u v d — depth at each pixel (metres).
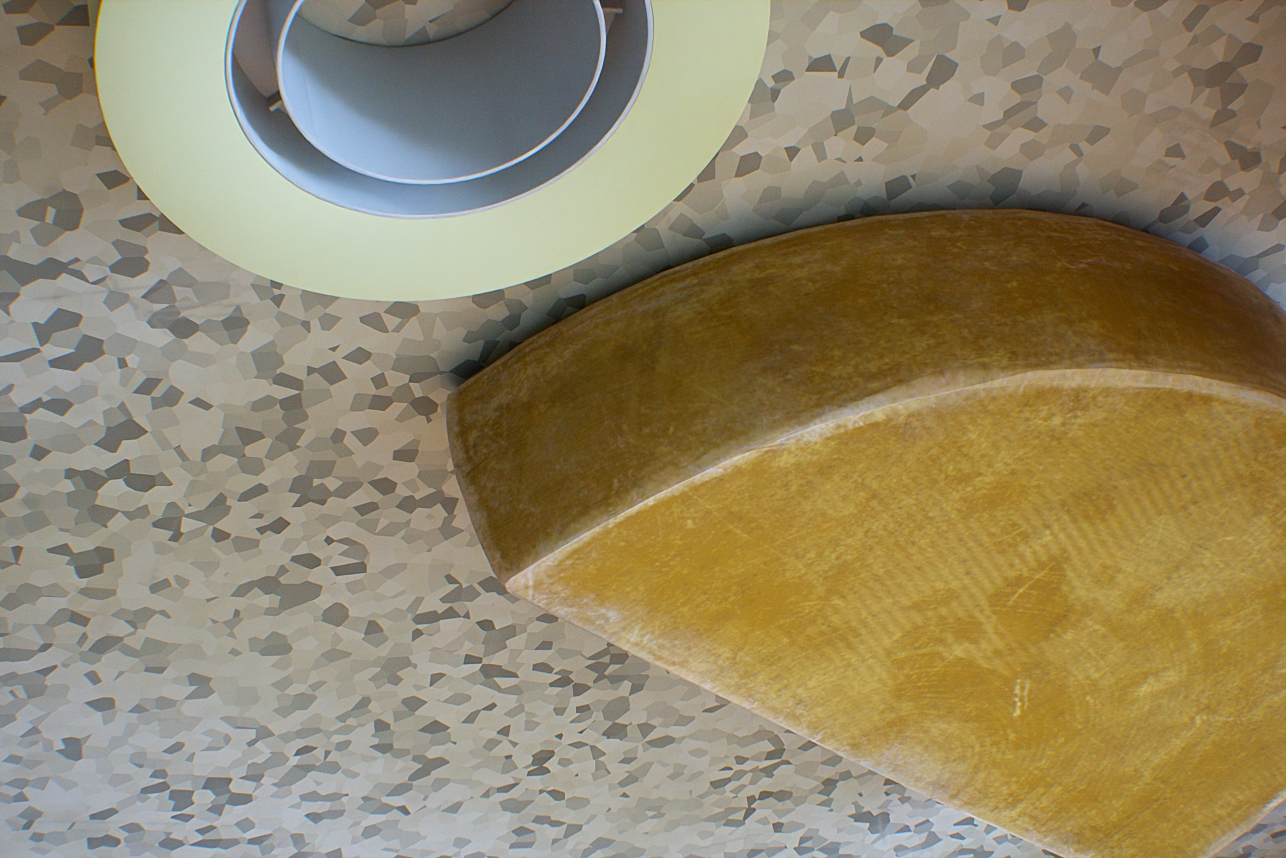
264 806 0.286
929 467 0.216
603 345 0.219
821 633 0.233
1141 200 0.237
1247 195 0.240
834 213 0.227
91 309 0.214
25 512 0.233
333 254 0.190
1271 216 0.244
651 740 0.296
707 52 0.182
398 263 0.192
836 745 0.250
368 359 0.228
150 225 0.207
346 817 0.293
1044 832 0.281
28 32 0.188
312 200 0.184
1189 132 0.231
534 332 0.231
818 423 0.207
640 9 0.181
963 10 0.211
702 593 0.222
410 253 0.192
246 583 0.251
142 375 0.222
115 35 0.167
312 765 0.282
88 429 0.226
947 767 0.260
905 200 0.228
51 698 0.259
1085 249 0.225
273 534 0.245
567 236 0.194
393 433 0.237
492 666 0.274
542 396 0.219
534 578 0.213
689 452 0.209
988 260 0.220
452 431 0.225
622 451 0.211
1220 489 0.232
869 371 0.209
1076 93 0.223
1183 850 0.297
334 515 0.245
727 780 0.309
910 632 0.237
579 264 0.224
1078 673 0.252
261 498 0.240
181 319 0.217
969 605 0.236
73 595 0.245
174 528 0.241
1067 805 0.277
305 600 0.256
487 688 0.278
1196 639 0.255
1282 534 0.243
